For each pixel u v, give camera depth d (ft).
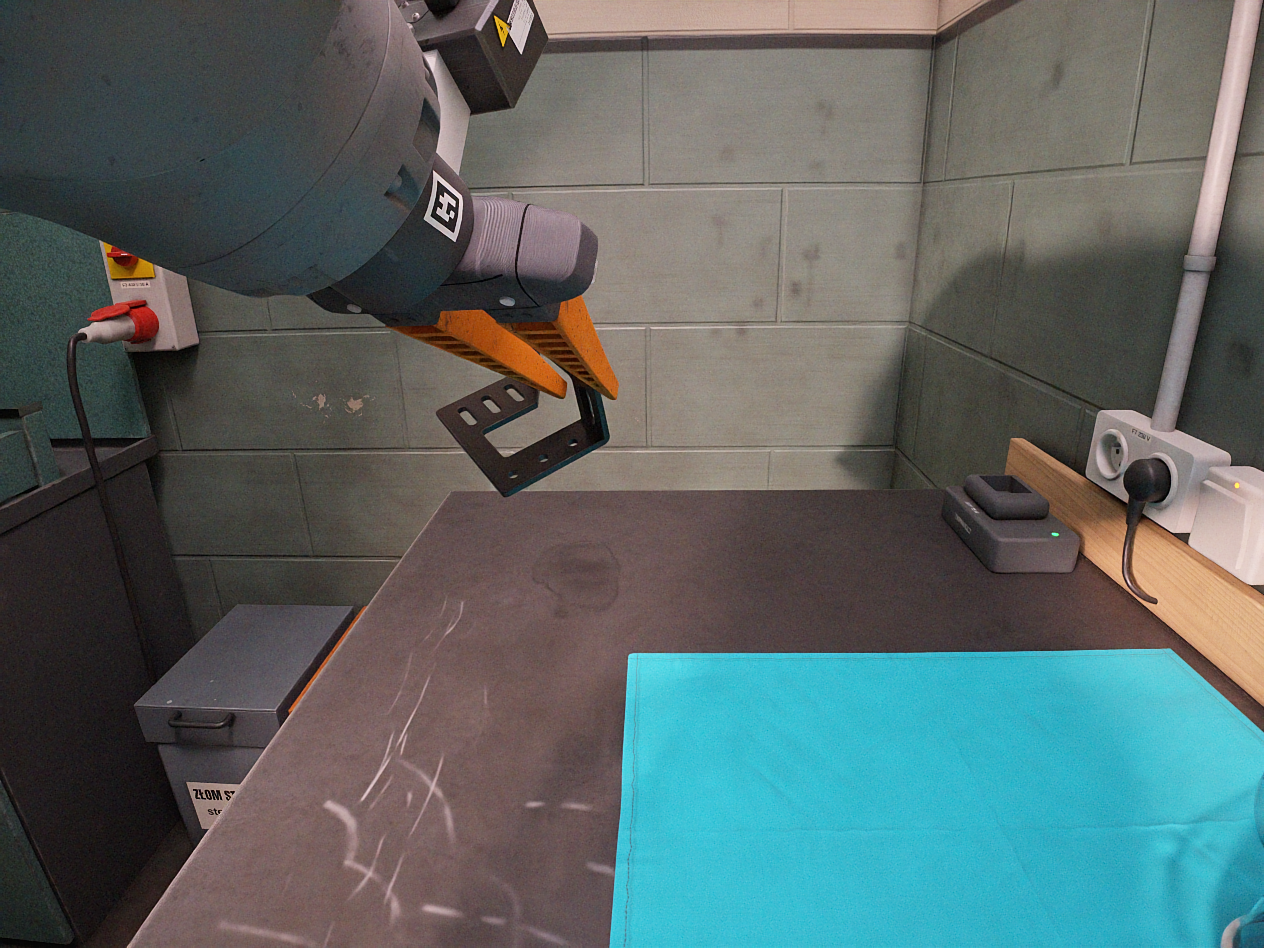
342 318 4.492
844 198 4.159
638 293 4.389
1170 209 2.072
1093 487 2.404
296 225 0.576
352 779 1.504
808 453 4.716
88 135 0.327
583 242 0.823
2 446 3.668
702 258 4.305
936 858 1.278
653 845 1.329
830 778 1.480
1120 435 2.178
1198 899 1.170
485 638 2.016
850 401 4.585
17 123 0.300
